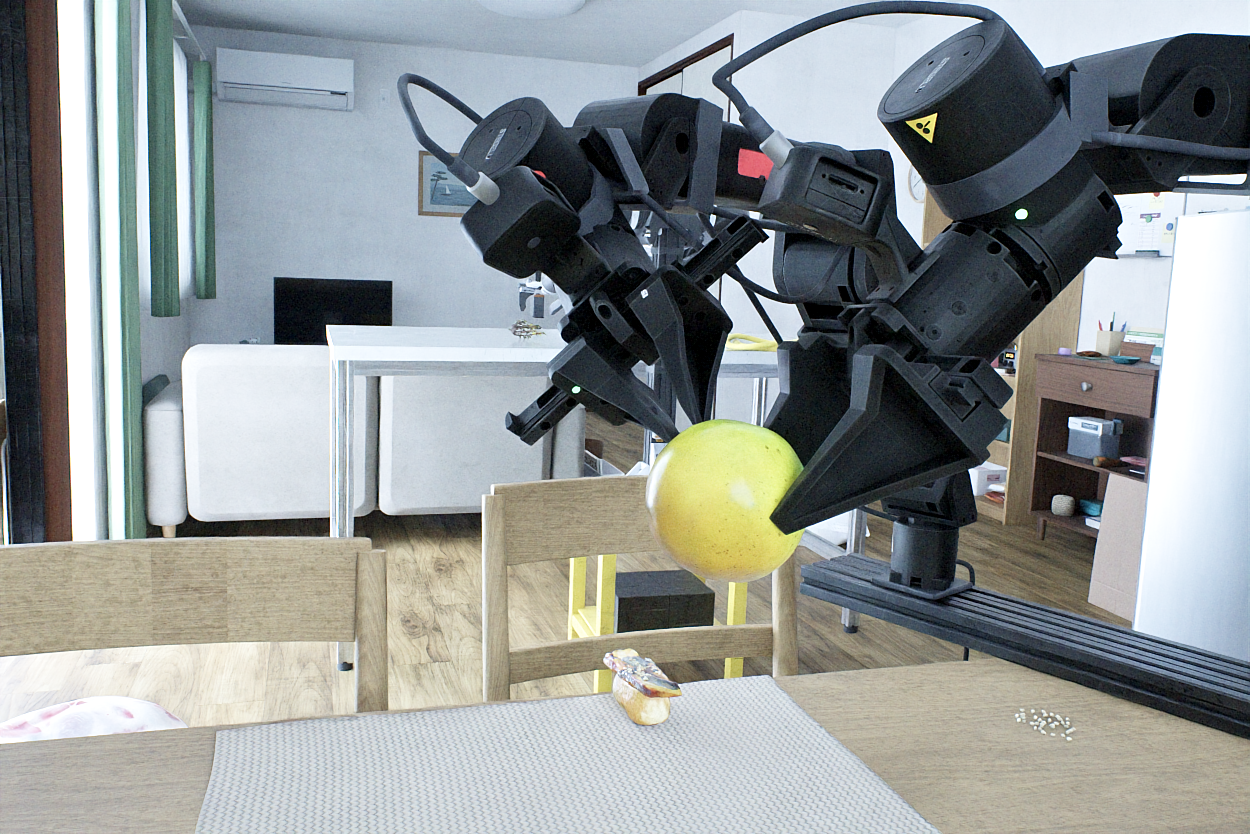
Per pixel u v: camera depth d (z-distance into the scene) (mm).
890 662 2805
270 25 6287
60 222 3153
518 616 3060
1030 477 4430
